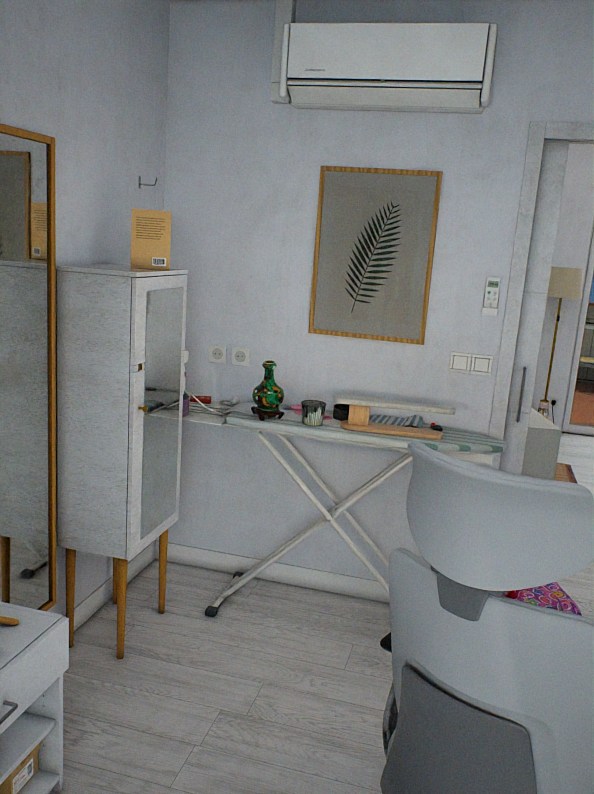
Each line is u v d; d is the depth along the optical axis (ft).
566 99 8.889
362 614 10.368
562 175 9.162
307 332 10.308
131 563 10.821
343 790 7.011
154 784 6.913
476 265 9.539
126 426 8.149
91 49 8.213
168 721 7.814
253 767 7.228
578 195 20.378
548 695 3.788
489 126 9.172
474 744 4.047
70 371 8.197
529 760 3.951
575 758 3.920
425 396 10.050
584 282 21.045
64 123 7.886
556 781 3.999
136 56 9.208
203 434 11.042
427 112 9.290
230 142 10.064
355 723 8.003
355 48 8.804
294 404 10.569
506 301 9.500
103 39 8.426
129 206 9.509
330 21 9.418
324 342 10.272
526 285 9.527
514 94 9.027
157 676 8.585
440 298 9.740
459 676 4.017
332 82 8.988
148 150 9.827
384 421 9.708
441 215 9.530
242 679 8.647
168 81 10.122
